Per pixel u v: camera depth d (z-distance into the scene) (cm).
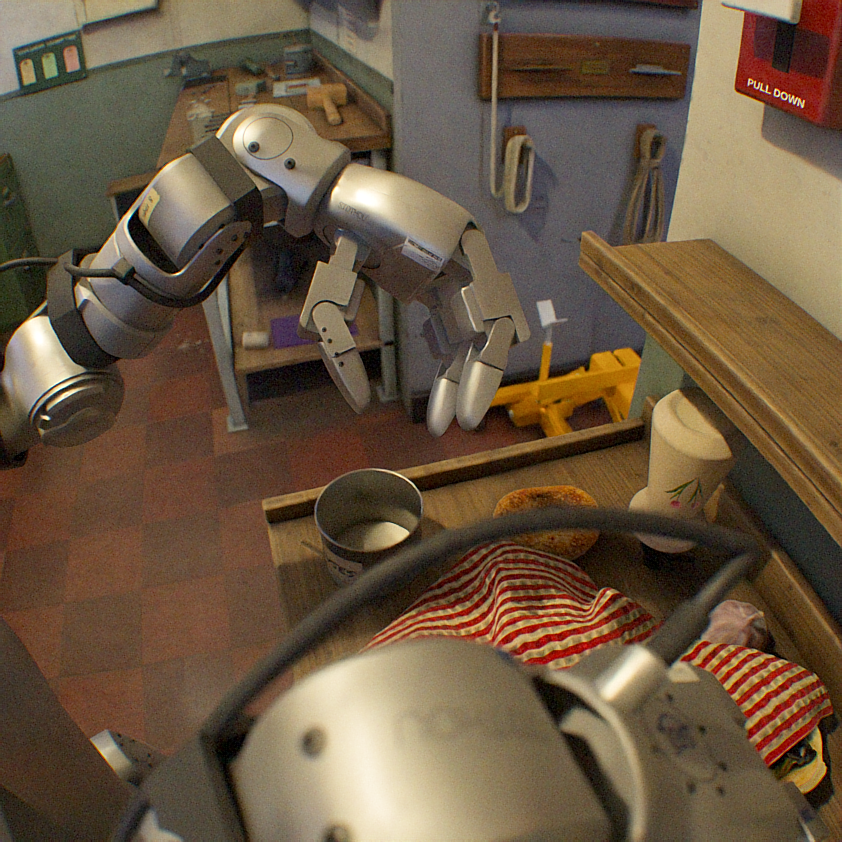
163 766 10.6
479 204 160.3
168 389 216.6
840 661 41.2
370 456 189.6
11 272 238.2
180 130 167.2
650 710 13.8
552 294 185.8
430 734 8.6
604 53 137.5
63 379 32.3
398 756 8.4
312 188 30.5
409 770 8.2
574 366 204.0
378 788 8.0
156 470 185.9
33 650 136.7
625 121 154.8
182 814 9.8
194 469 186.2
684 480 43.8
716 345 35.3
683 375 59.7
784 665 40.2
